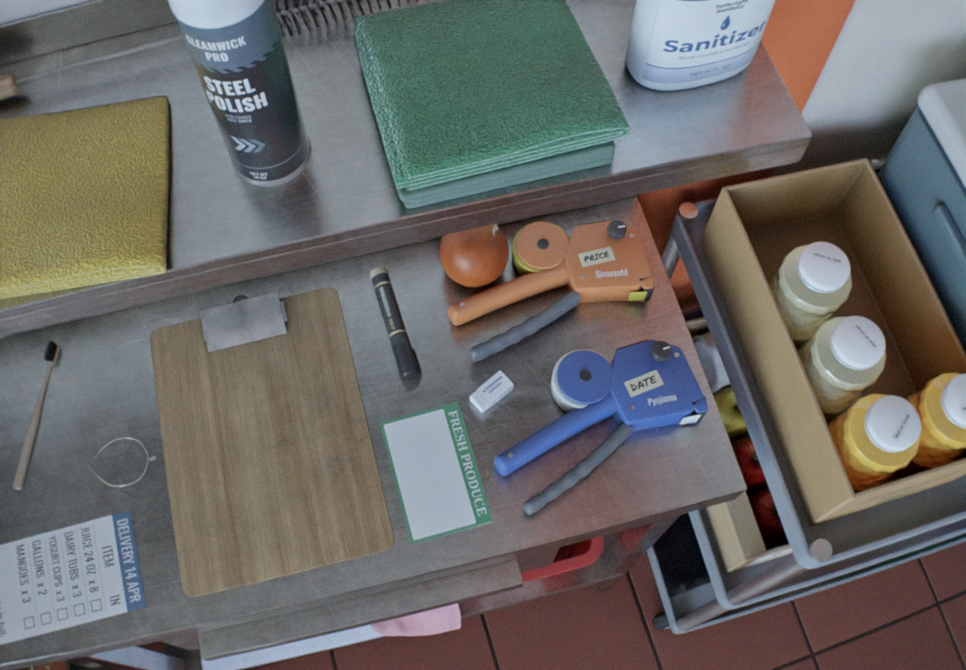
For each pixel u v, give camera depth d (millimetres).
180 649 1512
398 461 947
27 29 651
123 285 592
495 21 632
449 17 634
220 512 921
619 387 943
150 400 978
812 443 918
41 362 998
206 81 526
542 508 926
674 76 636
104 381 988
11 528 914
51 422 966
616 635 1713
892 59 986
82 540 909
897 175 1005
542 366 995
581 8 693
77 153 620
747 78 663
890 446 826
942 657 1678
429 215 613
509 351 1003
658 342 949
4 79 639
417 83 602
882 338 873
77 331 1015
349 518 919
